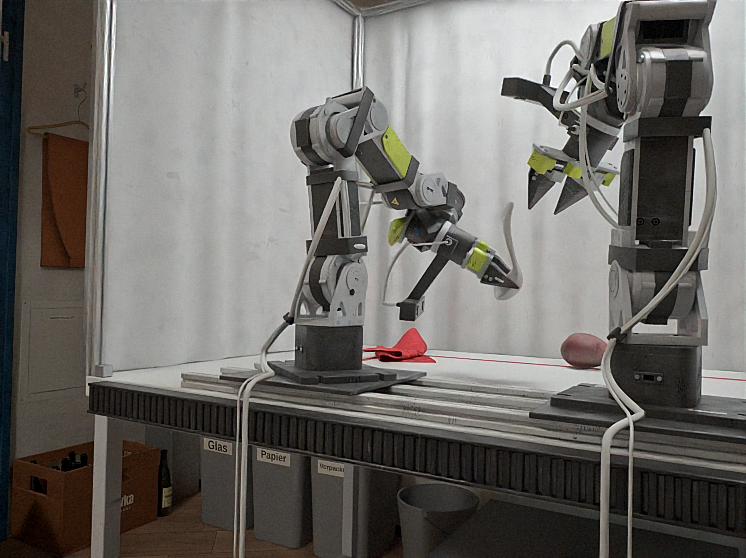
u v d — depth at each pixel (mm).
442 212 990
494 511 1028
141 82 1026
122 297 995
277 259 1352
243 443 679
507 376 1015
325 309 818
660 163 598
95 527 916
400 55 1560
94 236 926
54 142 2222
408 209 1004
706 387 934
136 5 1015
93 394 868
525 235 1386
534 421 584
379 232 1581
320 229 750
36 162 2213
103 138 924
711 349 1176
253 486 2177
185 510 2432
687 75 557
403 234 982
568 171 816
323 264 791
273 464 2125
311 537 2149
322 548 2022
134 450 2387
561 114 768
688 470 488
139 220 1025
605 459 479
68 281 2328
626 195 614
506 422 602
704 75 560
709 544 907
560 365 1193
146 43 1034
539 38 1378
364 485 1951
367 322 1583
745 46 1166
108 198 933
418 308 967
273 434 699
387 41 1578
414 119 1528
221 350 1185
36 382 2216
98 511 914
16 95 2126
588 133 800
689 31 598
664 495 488
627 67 592
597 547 888
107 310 966
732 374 1106
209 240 1159
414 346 1324
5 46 2083
